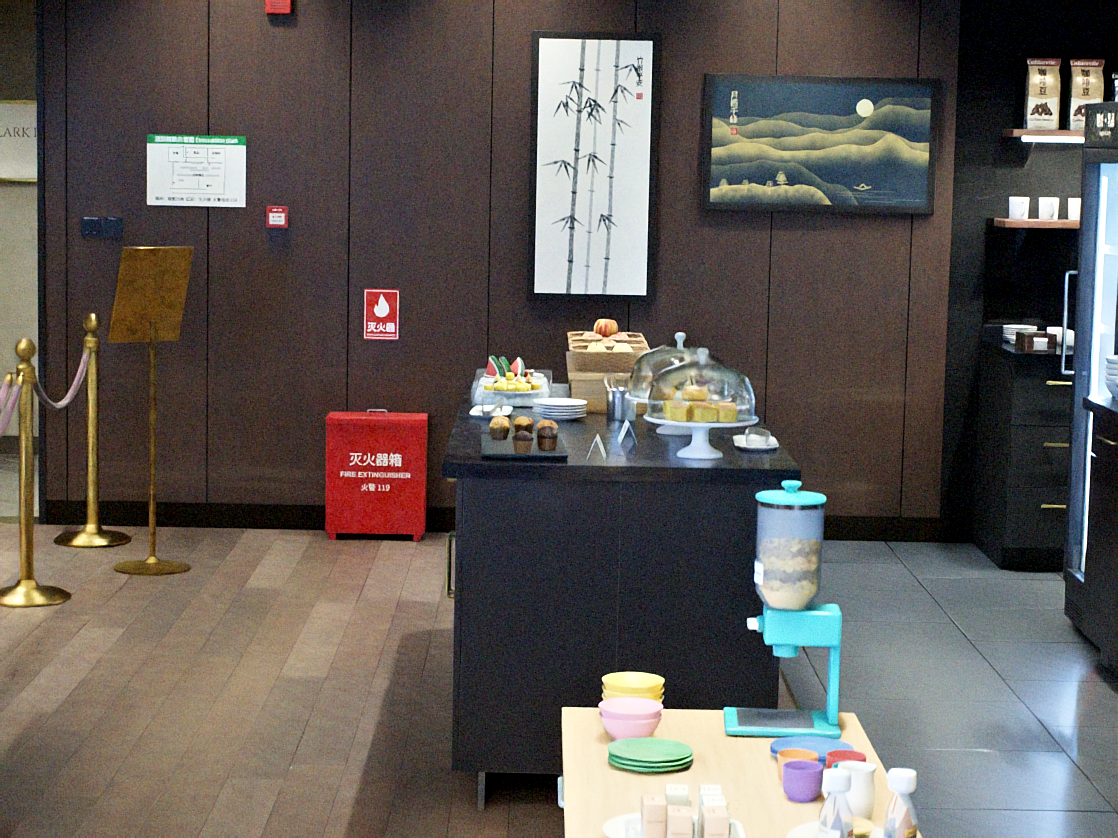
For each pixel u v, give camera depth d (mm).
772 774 4310
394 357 10124
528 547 5897
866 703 7228
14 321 12295
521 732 5952
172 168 10018
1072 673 7718
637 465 5861
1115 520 7444
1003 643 8166
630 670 5936
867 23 9972
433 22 9960
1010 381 9487
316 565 9359
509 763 5962
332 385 10136
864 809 4005
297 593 8775
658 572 5907
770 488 5884
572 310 10105
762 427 6719
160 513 10196
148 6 9944
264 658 7667
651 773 4299
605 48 9948
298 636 8021
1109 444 7392
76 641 7864
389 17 9956
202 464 10172
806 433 10174
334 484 9939
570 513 5888
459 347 10121
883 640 8170
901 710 7148
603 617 5919
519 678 5936
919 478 10200
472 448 6118
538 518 5889
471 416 6833
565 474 5846
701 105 10007
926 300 10111
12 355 12316
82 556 9449
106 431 10152
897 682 7527
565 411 6757
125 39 9959
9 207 12226
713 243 10076
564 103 9973
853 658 7864
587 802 4100
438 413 10153
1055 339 9519
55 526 10155
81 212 10042
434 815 5923
